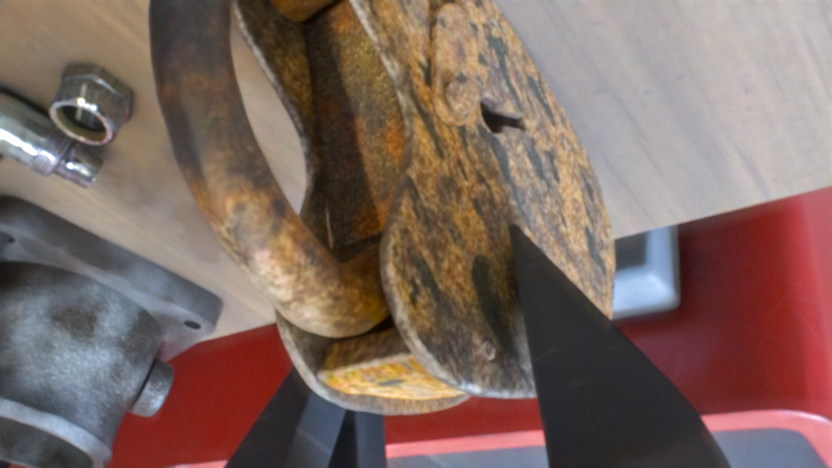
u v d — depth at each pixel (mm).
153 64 107
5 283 268
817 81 162
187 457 430
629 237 276
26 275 269
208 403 448
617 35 162
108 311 274
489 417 314
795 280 273
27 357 255
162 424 466
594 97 177
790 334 260
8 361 253
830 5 148
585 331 105
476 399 323
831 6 148
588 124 184
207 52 105
